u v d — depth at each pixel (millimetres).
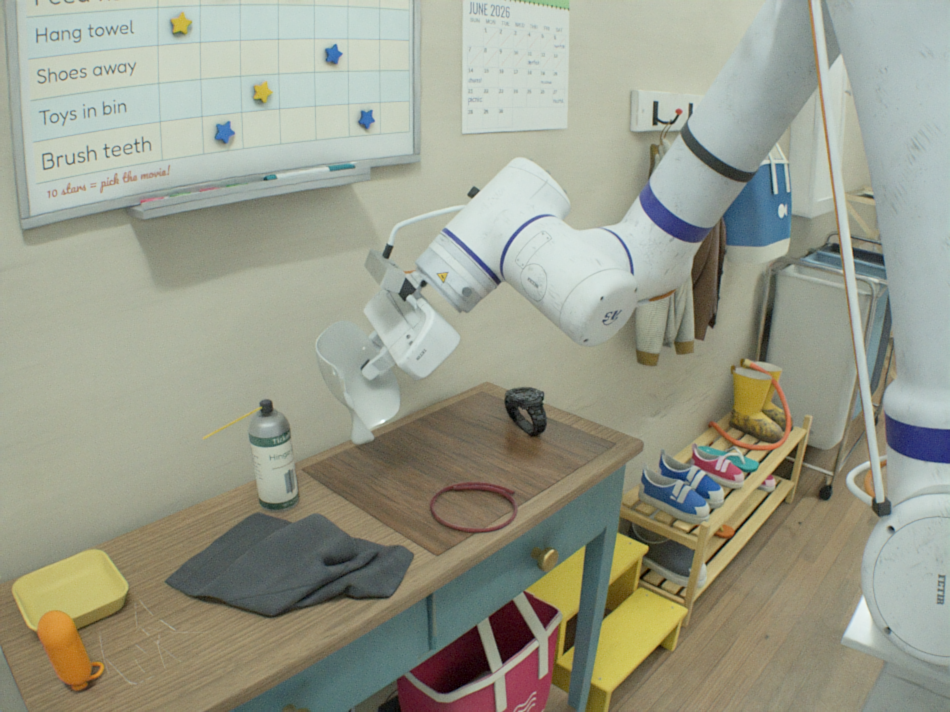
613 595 1733
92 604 675
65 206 672
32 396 703
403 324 864
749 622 1719
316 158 902
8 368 673
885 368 3366
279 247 910
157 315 804
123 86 680
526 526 879
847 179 2899
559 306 774
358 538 832
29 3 568
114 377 779
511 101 1154
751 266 2160
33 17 576
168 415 848
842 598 1767
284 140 859
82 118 656
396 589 745
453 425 1111
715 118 715
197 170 782
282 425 850
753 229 1769
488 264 851
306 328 978
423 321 835
